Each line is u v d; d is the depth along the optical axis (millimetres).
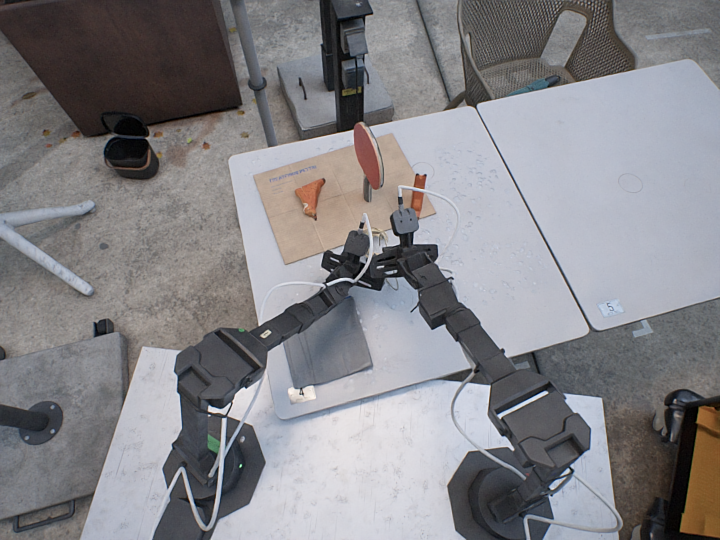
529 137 1297
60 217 1919
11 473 1519
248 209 1193
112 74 1980
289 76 2269
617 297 1081
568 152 1272
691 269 1112
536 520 846
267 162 1261
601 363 1758
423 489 943
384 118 2232
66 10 1706
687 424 1471
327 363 1004
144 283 1913
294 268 1117
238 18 1224
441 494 938
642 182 1227
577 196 1207
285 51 2529
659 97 1363
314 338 1030
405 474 955
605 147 1280
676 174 1238
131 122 2004
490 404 623
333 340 1027
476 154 1270
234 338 698
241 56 2513
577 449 579
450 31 2597
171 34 1893
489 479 876
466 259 1126
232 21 2642
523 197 1209
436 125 1317
